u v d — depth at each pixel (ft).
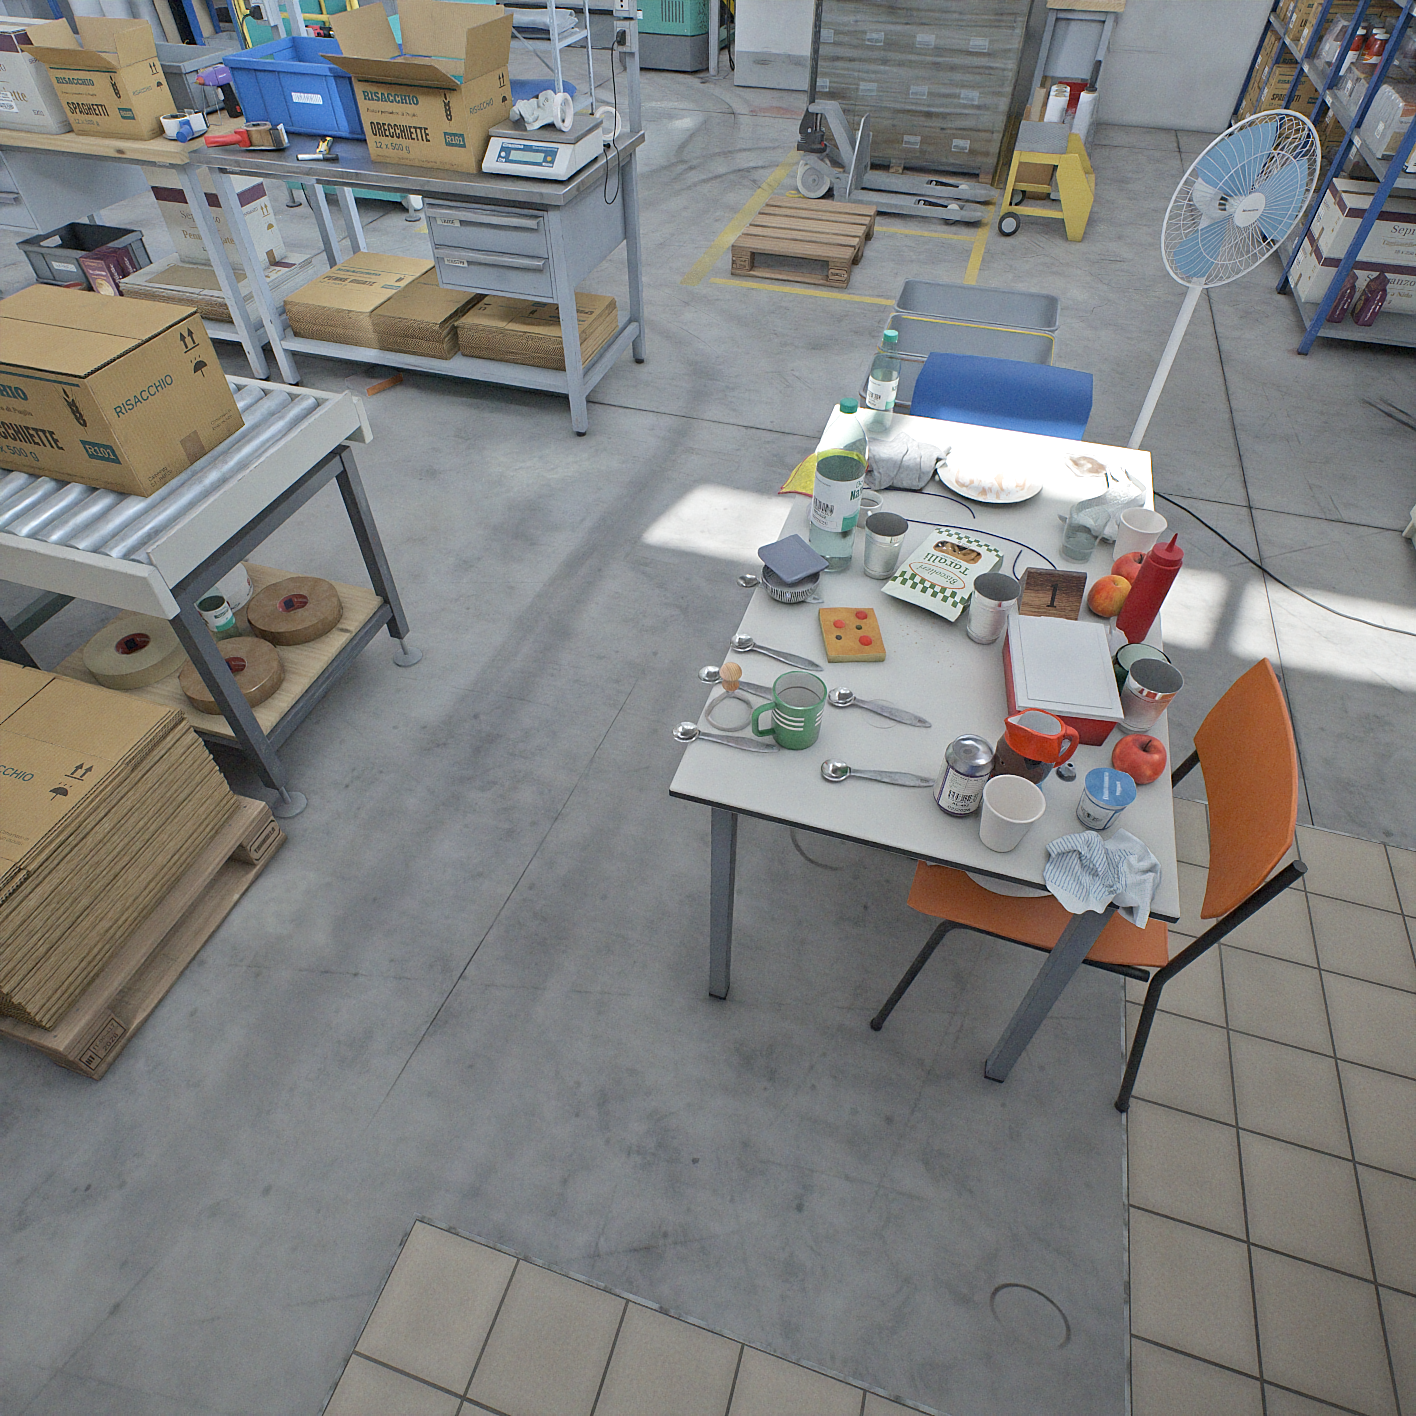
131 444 5.426
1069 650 4.492
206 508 5.424
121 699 5.786
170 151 9.958
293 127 10.341
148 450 5.550
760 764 4.289
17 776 5.336
